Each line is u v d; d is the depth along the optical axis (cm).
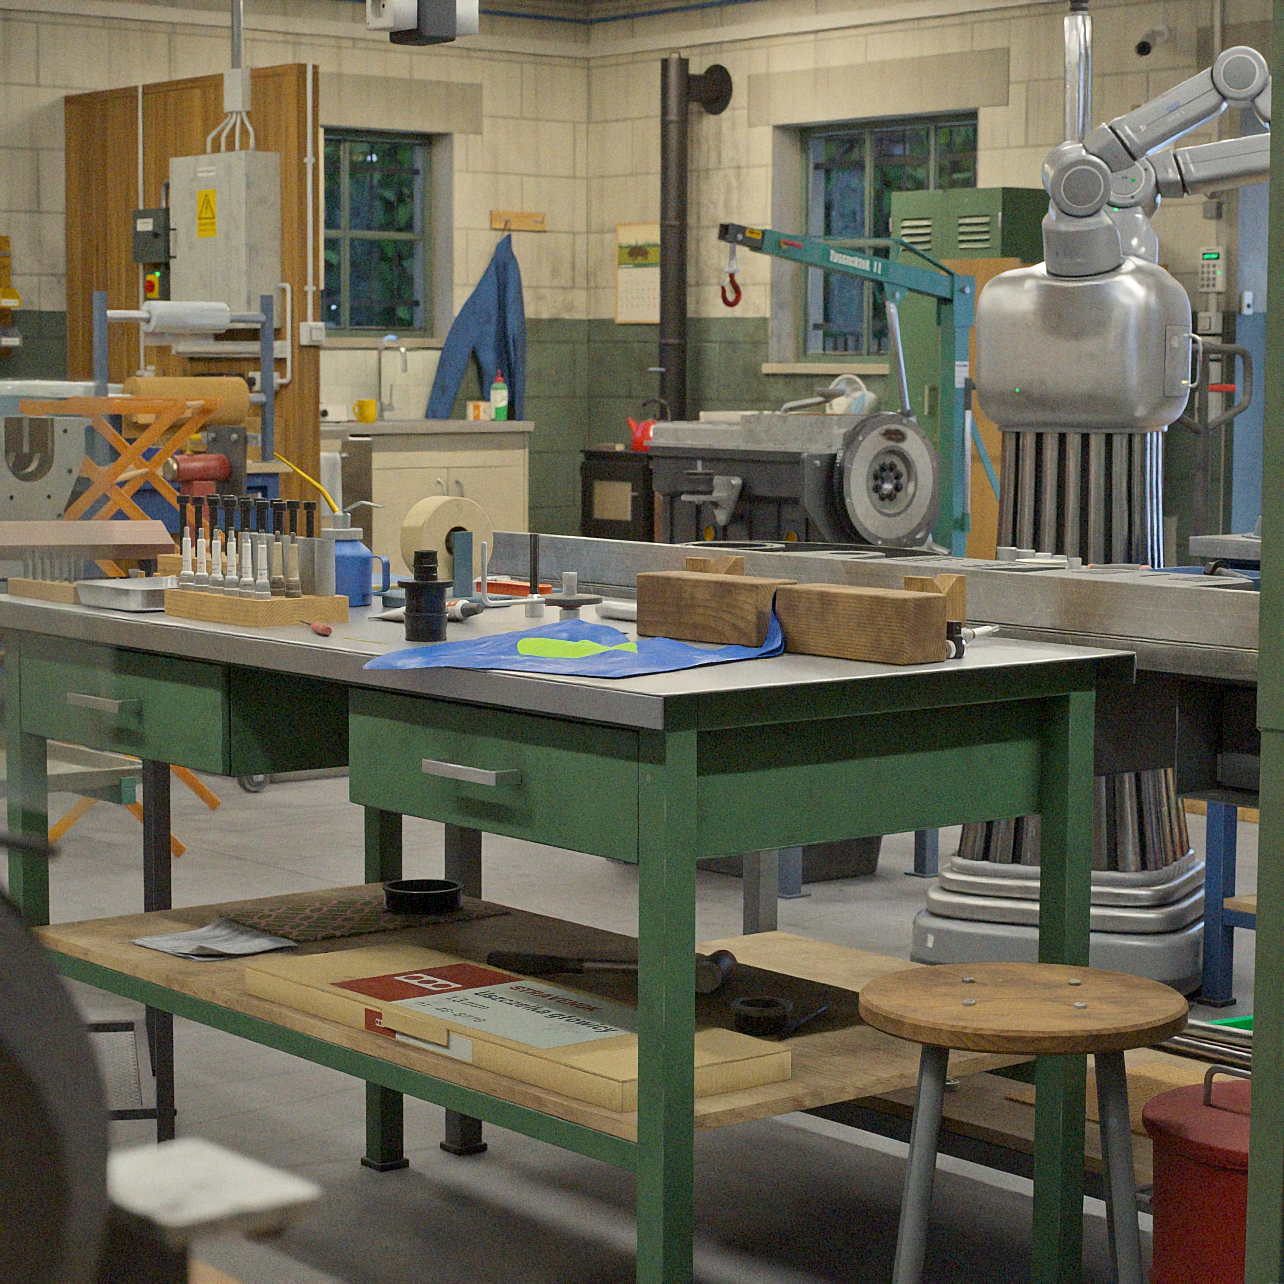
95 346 836.0
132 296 1122.1
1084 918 314.5
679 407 1246.0
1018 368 525.4
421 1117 448.1
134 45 1173.3
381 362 1261.1
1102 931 525.2
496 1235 387.6
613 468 1231.8
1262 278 1050.2
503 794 295.5
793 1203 403.2
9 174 1143.1
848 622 301.6
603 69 1311.4
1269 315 219.7
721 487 657.0
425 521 358.9
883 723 298.5
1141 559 529.2
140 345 1115.9
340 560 362.4
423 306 1294.3
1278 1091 223.7
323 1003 327.9
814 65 1204.6
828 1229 391.1
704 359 1269.2
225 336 1071.1
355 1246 382.3
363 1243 383.6
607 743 281.9
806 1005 335.9
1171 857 535.2
